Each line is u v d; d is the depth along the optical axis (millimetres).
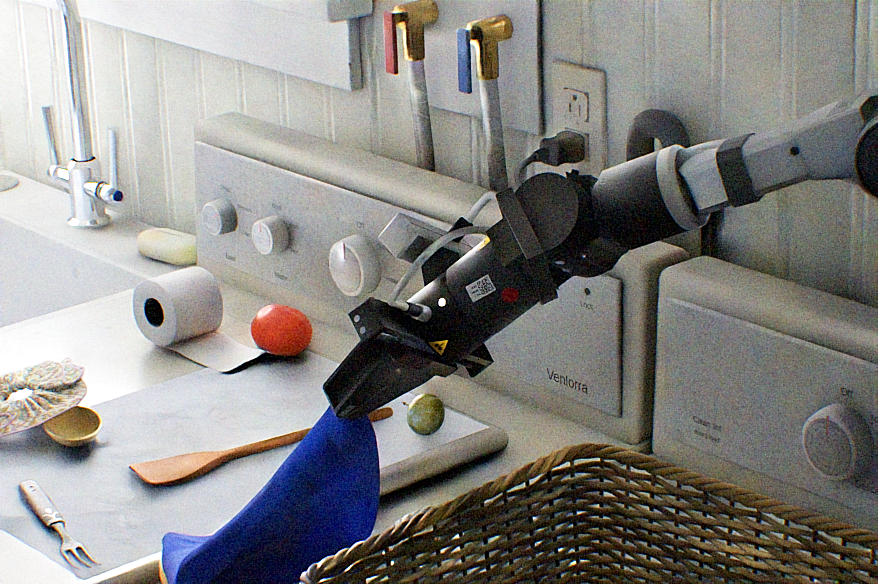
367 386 1612
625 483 1580
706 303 1896
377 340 1609
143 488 1894
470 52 2134
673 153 1511
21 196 2895
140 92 2718
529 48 2146
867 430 1770
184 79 2636
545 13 2129
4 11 2926
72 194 2753
